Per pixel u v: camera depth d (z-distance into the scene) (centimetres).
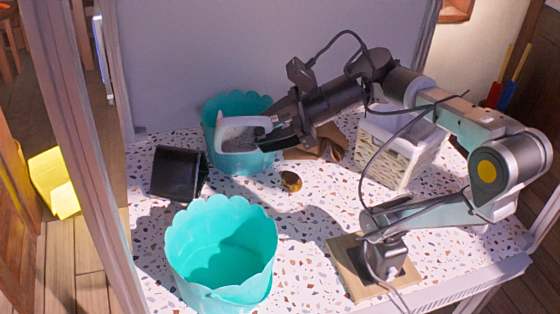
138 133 100.8
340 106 63.1
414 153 85.1
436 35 183.7
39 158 187.9
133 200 87.2
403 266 77.5
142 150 100.1
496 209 46.8
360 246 75.9
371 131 90.9
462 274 78.1
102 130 237.7
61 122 30.8
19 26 297.1
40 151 219.3
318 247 81.4
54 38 26.5
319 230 84.8
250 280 61.2
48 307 148.9
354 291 72.7
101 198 36.9
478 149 44.0
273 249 70.6
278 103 70.5
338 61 109.5
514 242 84.9
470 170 45.8
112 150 224.6
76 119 31.1
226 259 77.3
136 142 102.2
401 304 72.6
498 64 212.2
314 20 99.3
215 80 101.5
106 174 38.0
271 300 71.6
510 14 191.3
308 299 72.2
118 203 195.1
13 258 140.0
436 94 53.1
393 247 70.1
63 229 179.7
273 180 95.3
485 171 43.6
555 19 177.9
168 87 98.4
